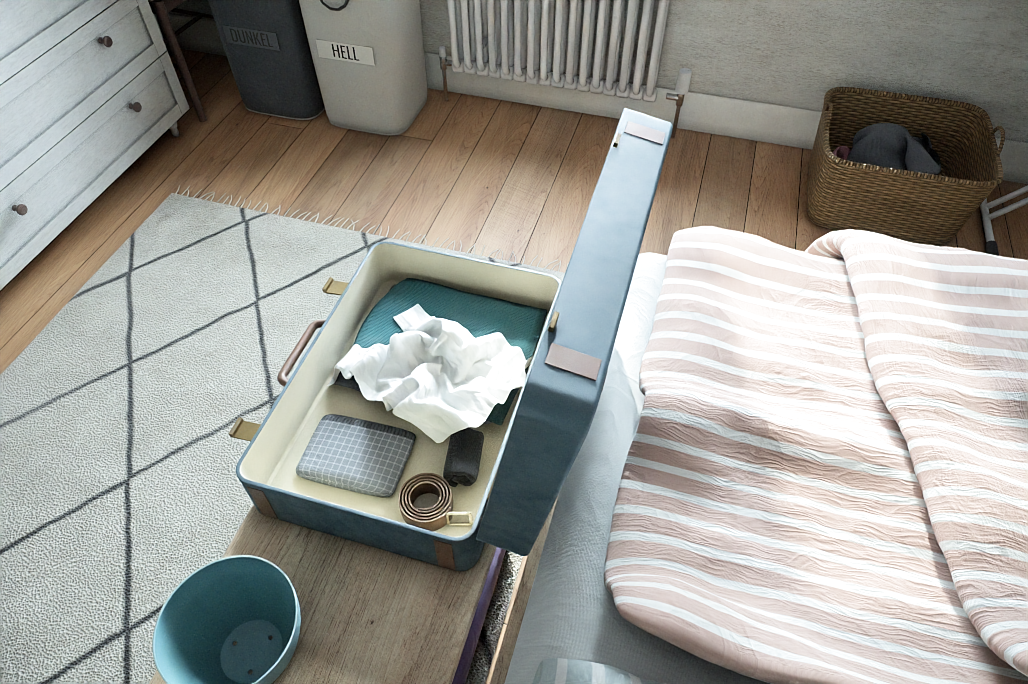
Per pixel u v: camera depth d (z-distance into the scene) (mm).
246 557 991
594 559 1017
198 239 2243
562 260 2183
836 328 1224
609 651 936
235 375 1902
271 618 1047
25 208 1970
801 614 905
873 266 1228
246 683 996
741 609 894
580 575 1002
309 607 1070
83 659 1446
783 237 2243
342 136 2599
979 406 1062
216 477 1708
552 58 2528
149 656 1449
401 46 2397
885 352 1118
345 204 2356
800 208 2331
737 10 2275
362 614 1063
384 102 2489
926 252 1268
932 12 2123
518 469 809
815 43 2281
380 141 2578
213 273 2147
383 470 1182
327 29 2329
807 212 2293
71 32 2026
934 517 953
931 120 2303
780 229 2267
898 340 1125
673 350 1180
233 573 1015
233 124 2651
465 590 1085
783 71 2375
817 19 2227
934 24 2144
